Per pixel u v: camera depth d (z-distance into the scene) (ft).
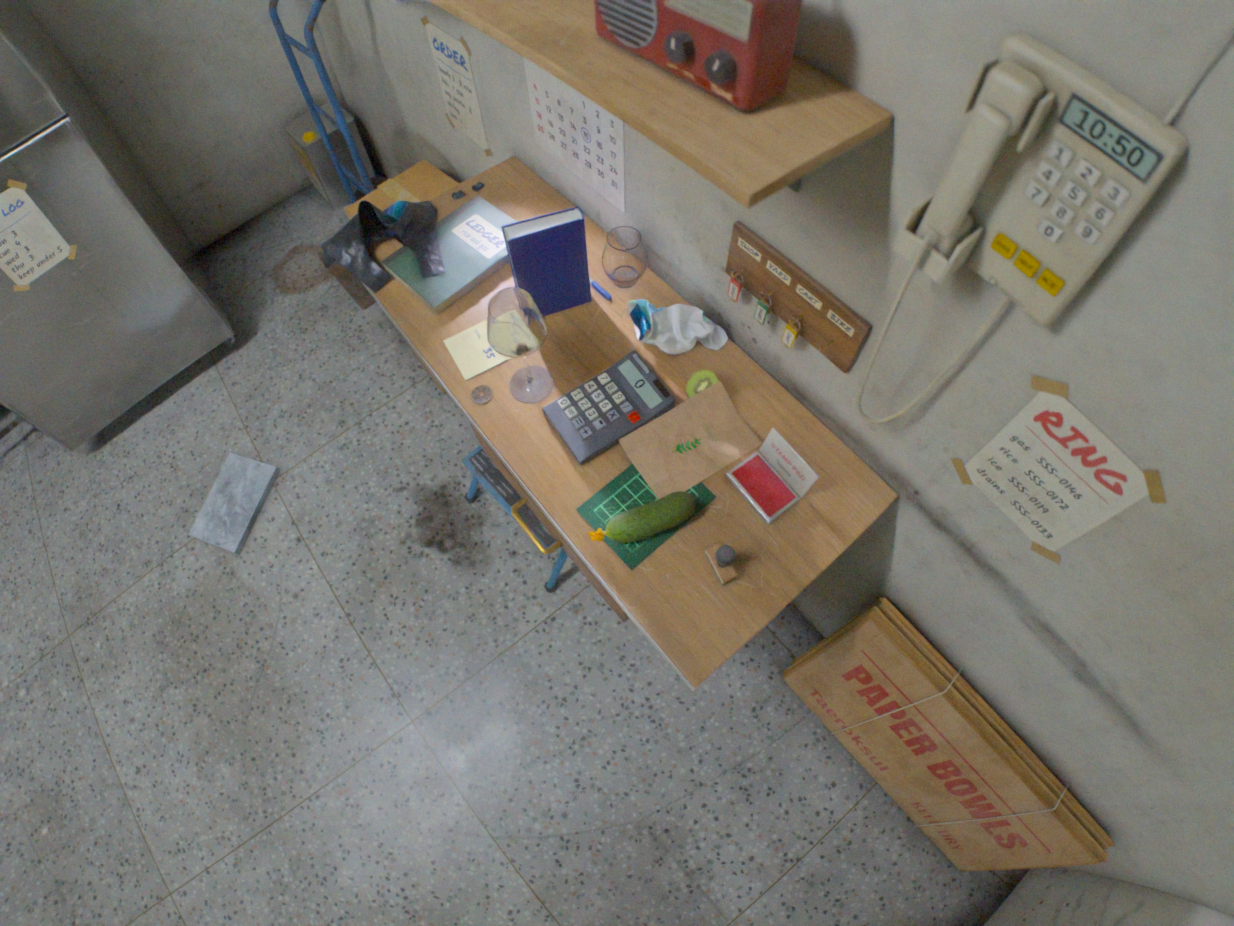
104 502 5.996
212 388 6.669
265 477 6.009
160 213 6.033
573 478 3.262
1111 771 2.801
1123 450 1.876
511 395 3.509
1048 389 2.027
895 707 4.002
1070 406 1.982
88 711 4.918
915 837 4.455
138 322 5.543
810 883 4.341
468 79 4.333
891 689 3.948
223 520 5.789
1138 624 2.185
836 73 1.976
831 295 2.705
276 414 6.477
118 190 4.520
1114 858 3.176
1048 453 2.185
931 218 1.737
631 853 4.509
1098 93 1.231
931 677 3.604
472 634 5.366
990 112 1.381
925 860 4.357
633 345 3.655
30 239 4.163
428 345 3.689
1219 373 1.425
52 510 5.949
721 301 3.510
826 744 4.863
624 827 4.607
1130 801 2.764
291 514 5.921
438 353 3.659
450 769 4.828
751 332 3.452
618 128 3.250
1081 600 2.429
